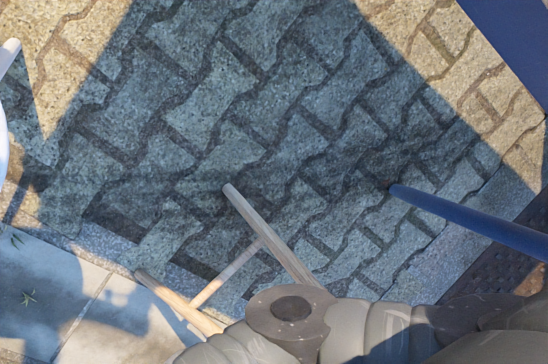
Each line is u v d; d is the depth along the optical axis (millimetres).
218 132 1103
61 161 1017
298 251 1317
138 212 1120
